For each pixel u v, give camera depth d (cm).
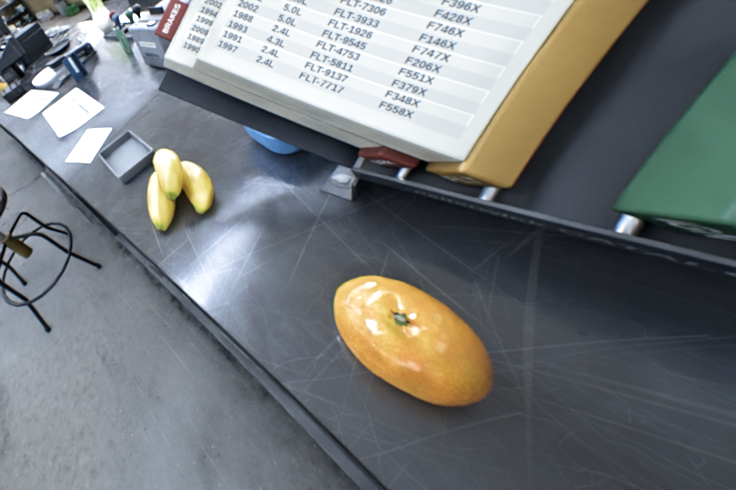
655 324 19.9
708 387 18.4
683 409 18.2
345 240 28.0
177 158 37.0
